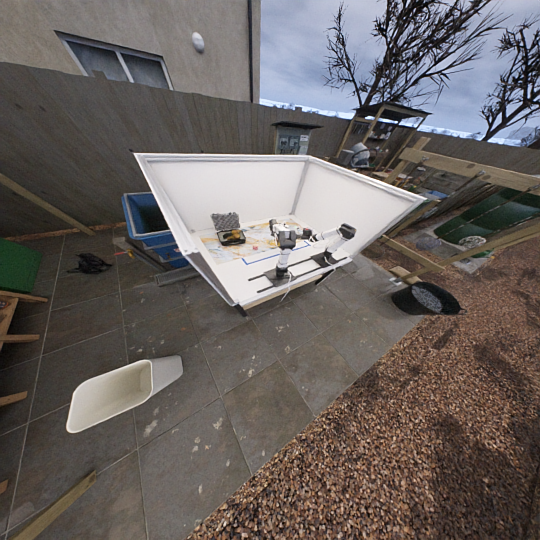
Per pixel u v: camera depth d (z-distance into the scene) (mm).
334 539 825
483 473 1048
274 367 1337
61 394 1081
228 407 1131
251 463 967
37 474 858
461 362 1549
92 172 1795
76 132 1500
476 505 953
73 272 1757
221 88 3036
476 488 999
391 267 2462
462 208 4902
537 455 1139
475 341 1727
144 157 749
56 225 2086
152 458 938
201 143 2017
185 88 2836
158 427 1027
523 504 978
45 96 1275
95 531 768
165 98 1563
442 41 8334
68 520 780
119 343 1331
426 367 1476
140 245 2172
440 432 1168
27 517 773
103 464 904
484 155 5493
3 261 1477
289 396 1213
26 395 1057
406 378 1393
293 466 980
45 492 824
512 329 1895
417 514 908
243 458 977
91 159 1702
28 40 1947
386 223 971
